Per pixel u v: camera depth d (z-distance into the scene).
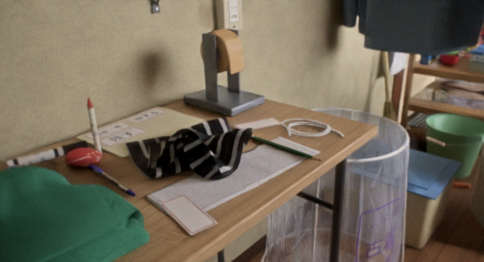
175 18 0.968
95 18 0.817
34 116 0.772
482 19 1.240
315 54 1.485
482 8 1.246
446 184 1.454
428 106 2.196
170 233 0.514
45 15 0.744
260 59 1.250
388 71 1.867
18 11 0.708
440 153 1.937
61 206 0.516
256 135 0.789
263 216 0.569
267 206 0.570
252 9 1.167
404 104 2.249
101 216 0.501
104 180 0.644
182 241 0.499
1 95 0.720
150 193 0.602
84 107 0.845
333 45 1.569
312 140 0.760
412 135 2.279
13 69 0.724
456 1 1.262
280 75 1.350
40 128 0.786
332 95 1.661
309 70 1.480
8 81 0.723
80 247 0.445
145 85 0.948
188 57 1.028
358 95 1.851
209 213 0.552
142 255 0.477
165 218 0.544
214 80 0.906
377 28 1.407
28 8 0.719
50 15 0.750
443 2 1.269
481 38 2.517
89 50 0.824
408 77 2.188
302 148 0.725
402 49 1.391
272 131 0.805
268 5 1.217
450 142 1.878
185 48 1.013
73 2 0.776
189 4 0.990
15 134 0.754
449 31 1.298
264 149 0.725
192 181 0.628
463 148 1.871
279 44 1.305
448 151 1.904
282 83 1.370
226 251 1.357
